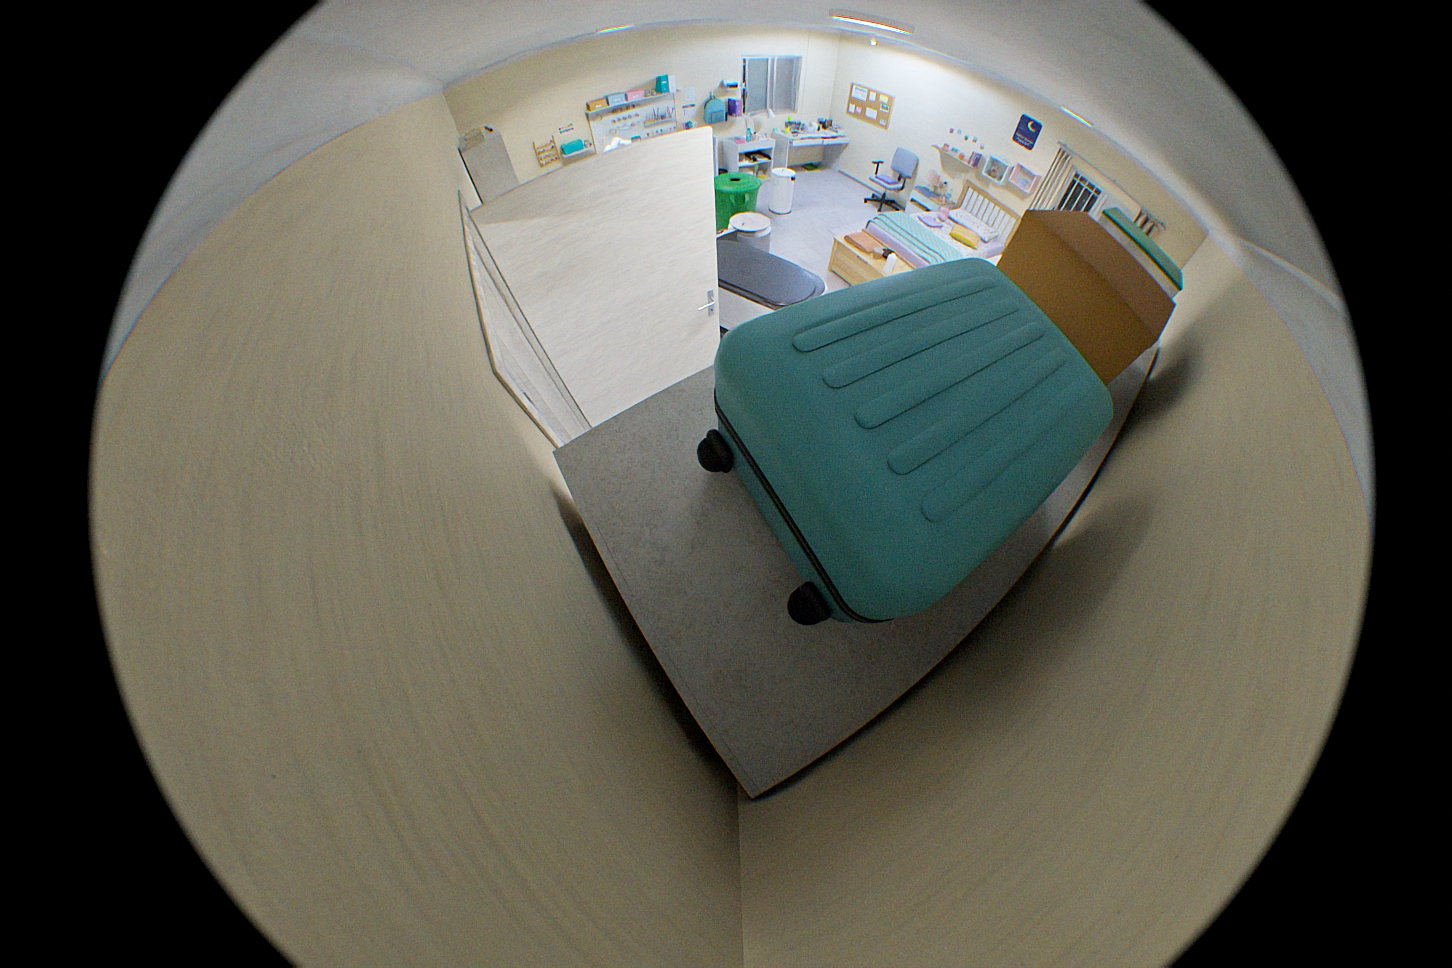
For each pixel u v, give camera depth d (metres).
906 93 2.849
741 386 0.341
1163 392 0.494
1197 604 0.131
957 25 0.238
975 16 0.140
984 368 0.341
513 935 0.054
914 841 0.182
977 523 0.281
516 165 2.905
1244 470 0.134
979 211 3.401
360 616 0.099
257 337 0.066
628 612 0.597
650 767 0.279
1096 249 0.462
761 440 0.347
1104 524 0.390
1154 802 0.061
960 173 3.238
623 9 0.459
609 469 0.547
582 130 2.954
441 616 0.156
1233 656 0.070
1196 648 0.108
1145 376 0.669
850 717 0.423
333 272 0.134
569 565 0.439
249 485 0.059
